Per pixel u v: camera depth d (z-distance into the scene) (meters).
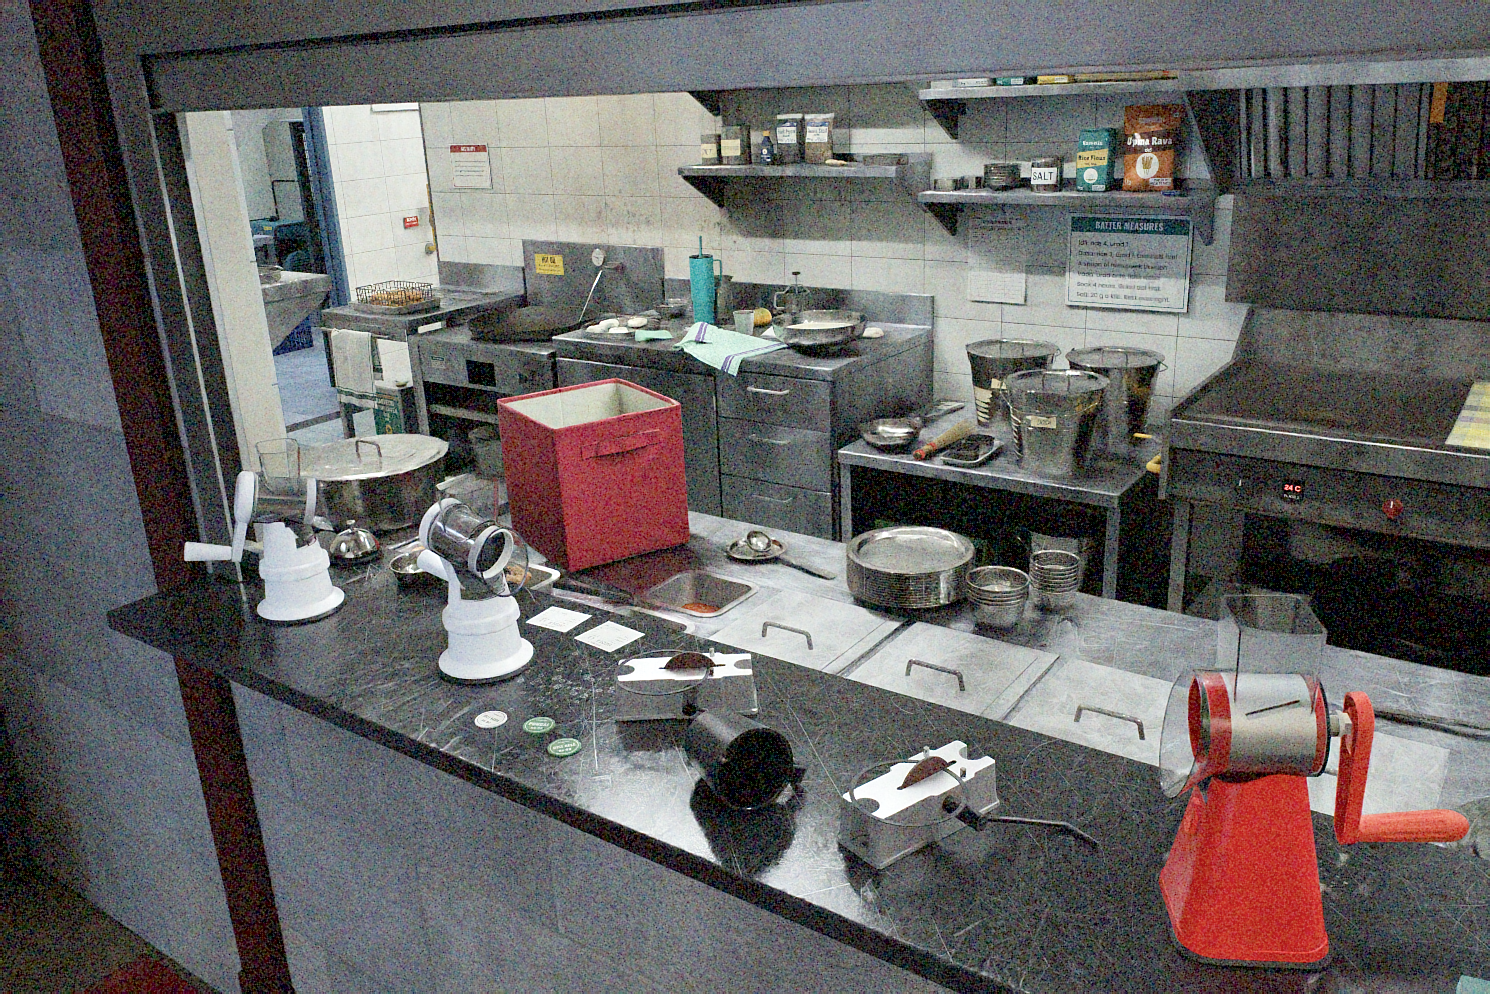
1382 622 3.228
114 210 1.771
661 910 1.535
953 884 1.100
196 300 1.784
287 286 2.221
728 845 1.172
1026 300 4.079
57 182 1.902
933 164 4.135
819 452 3.901
